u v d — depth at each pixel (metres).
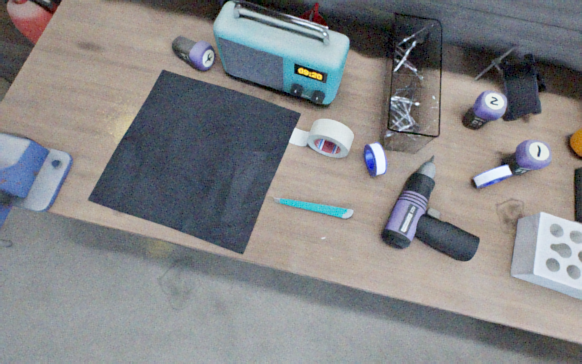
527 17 0.706
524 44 0.770
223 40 0.634
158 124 0.721
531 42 0.761
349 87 0.767
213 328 1.407
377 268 0.644
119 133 0.713
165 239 0.648
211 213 0.665
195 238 0.650
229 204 0.668
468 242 0.611
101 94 0.741
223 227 0.655
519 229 0.666
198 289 1.453
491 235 0.671
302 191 0.687
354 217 0.673
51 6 0.882
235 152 0.707
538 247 0.600
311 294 1.462
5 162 0.604
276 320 1.425
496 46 0.793
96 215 0.658
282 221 0.666
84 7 0.813
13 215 1.526
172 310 1.424
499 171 0.643
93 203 0.665
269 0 0.822
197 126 0.723
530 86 0.718
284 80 0.691
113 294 1.436
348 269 0.641
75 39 0.784
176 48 0.743
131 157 0.696
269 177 0.692
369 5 0.769
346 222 0.669
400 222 0.620
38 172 0.663
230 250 0.645
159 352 1.373
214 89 0.753
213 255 1.499
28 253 1.477
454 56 0.803
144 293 1.441
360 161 0.711
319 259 0.645
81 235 1.508
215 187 0.677
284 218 0.668
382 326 1.431
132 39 0.789
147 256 1.488
